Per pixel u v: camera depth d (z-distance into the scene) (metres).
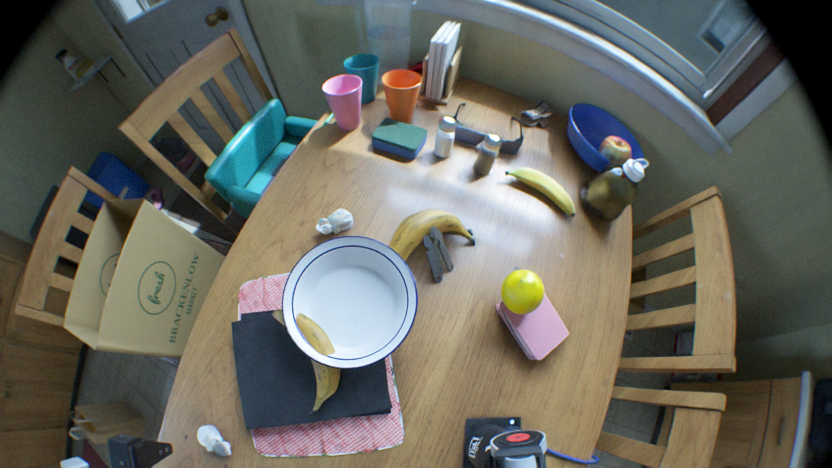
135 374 1.073
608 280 0.425
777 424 0.290
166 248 0.477
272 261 0.427
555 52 0.393
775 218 0.279
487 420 0.368
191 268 0.578
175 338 0.549
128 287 0.384
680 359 0.327
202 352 0.390
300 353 0.369
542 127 0.508
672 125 0.367
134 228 0.372
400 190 0.458
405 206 0.450
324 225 0.408
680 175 0.464
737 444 0.449
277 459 0.354
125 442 0.152
